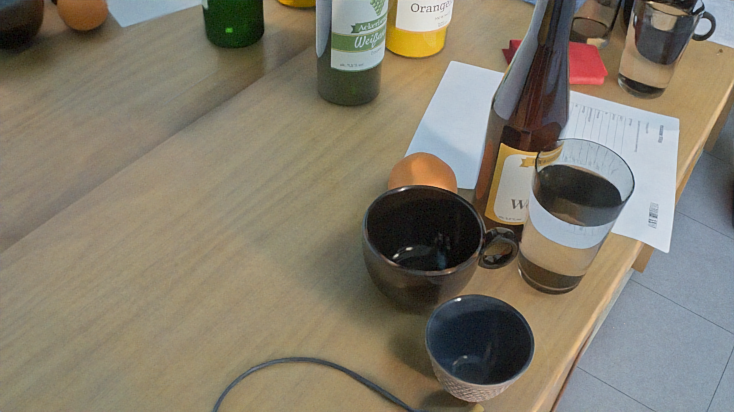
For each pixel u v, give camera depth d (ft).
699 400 5.146
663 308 5.763
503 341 1.786
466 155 2.443
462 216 1.984
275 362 1.807
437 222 2.053
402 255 2.073
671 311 5.744
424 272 1.766
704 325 5.656
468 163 2.414
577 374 5.268
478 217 1.915
